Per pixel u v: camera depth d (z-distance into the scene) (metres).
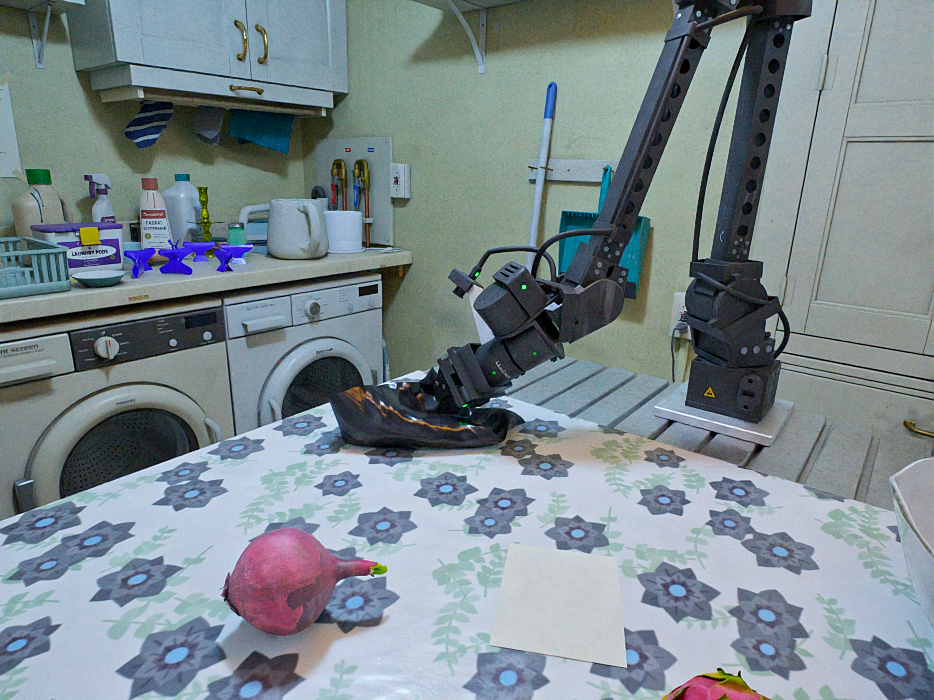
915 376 1.259
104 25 1.611
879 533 0.560
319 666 0.395
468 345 0.710
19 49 1.690
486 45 1.786
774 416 0.791
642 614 0.449
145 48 1.653
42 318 1.405
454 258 2.048
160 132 1.889
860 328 1.305
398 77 2.038
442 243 2.069
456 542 0.530
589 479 0.645
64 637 0.414
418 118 2.019
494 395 0.749
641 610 0.453
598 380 0.954
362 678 0.387
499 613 0.446
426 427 0.688
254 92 1.917
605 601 0.461
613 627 0.435
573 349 1.816
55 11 1.694
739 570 0.502
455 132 1.930
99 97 1.864
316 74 2.081
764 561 0.515
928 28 1.136
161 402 1.539
